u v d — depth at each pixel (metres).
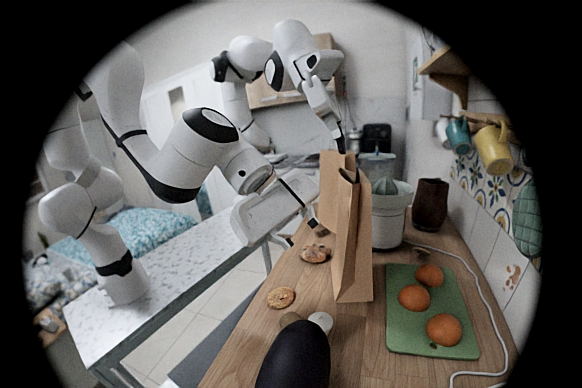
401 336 0.400
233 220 0.379
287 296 0.540
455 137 0.536
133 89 0.320
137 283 0.641
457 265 0.558
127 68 0.285
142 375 1.231
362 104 1.938
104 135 3.290
